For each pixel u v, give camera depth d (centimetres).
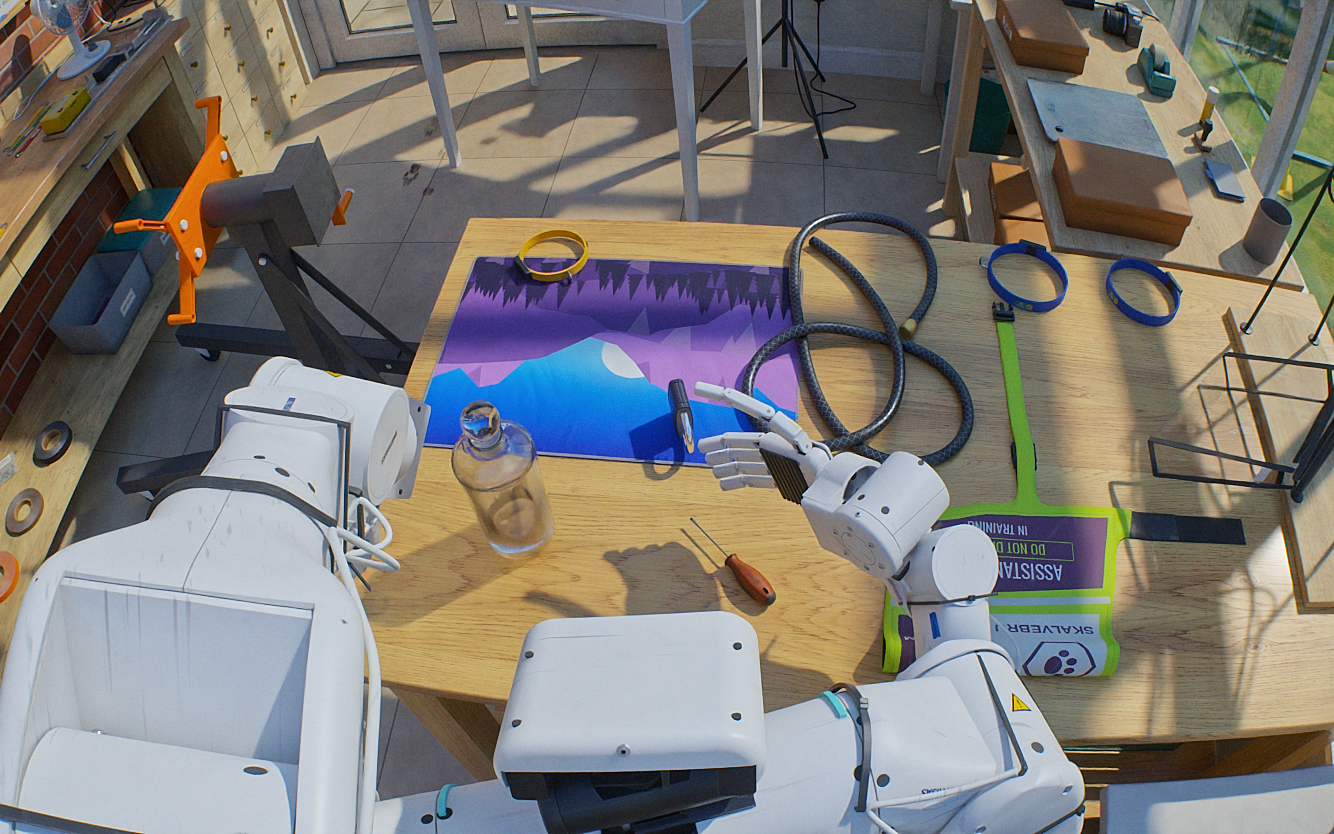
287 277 189.3
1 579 196.6
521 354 127.7
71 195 199.7
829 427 115.0
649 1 214.9
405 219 290.4
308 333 205.9
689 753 37.7
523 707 40.5
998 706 51.9
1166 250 133.5
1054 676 92.8
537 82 329.9
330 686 25.4
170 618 26.0
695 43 322.4
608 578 106.4
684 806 43.6
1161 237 133.4
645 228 141.4
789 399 118.9
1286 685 86.1
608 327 129.2
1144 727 87.2
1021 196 225.9
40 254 243.2
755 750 37.7
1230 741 147.6
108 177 272.6
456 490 115.6
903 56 309.6
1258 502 101.6
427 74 272.9
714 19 313.3
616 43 343.7
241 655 26.8
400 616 105.6
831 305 128.4
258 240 180.8
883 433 114.7
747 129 302.4
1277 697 85.5
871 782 47.1
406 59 358.1
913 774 47.3
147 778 22.2
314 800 22.9
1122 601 96.8
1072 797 48.2
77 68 218.6
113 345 238.4
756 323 127.2
